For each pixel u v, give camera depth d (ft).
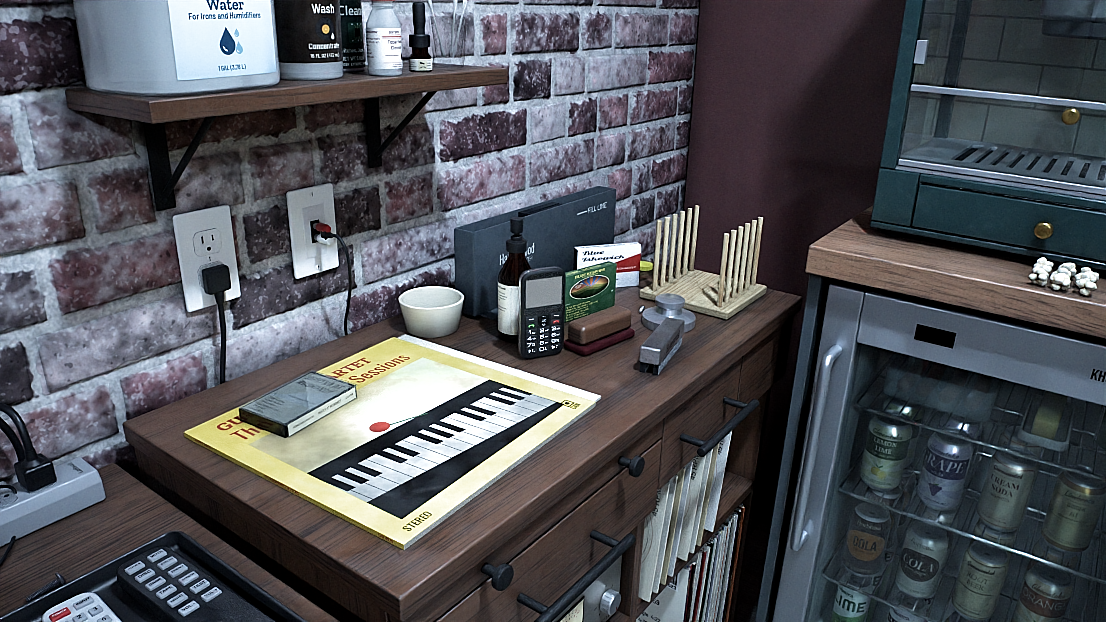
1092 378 3.047
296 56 2.613
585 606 3.224
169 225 2.826
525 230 3.889
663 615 4.263
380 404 2.907
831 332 3.656
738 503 4.410
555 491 2.500
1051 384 3.147
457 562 2.155
